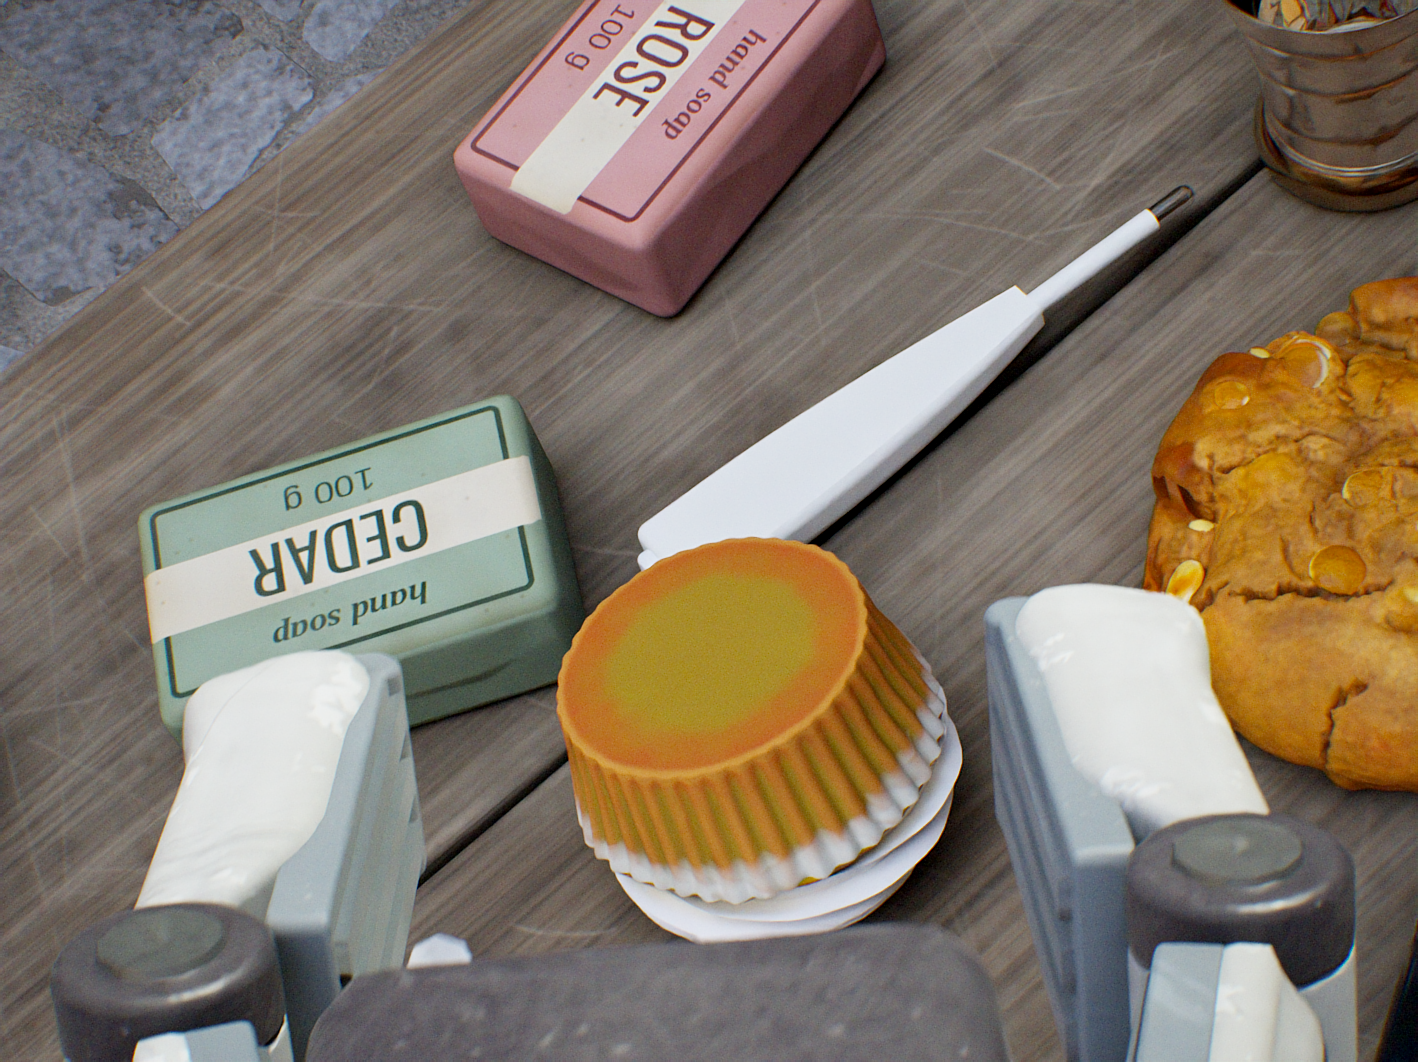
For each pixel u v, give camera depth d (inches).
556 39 27.41
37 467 27.76
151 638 25.18
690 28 27.10
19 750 26.24
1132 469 25.14
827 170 27.43
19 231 72.56
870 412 25.40
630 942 24.00
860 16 27.15
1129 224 25.88
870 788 22.24
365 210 28.42
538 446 25.81
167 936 7.10
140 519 25.78
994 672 8.29
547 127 26.89
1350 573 22.92
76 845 25.62
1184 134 26.74
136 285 28.59
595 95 26.95
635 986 4.37
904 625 24.88
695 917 22.85
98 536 27.21
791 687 22.13
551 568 24.64
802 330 26.60
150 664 26.38
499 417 25.42
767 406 26.28
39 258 71.97
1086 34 27.54
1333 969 6.98
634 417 26.54
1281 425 23.72
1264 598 23.13
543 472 25.63
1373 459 23.29
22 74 75.30
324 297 28.00
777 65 26.68
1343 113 24.97
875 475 25.28
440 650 24.59
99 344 28.33
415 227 28.18
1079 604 8.28
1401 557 22.76
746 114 26.53
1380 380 23.75
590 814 22.82
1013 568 24.92
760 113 26.60
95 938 7.14
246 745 8.04
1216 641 23.14
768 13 26.98
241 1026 6.82
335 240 28.32
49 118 74.33
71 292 71.24
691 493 25.36
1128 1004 7.34
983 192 26.91
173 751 25.88
